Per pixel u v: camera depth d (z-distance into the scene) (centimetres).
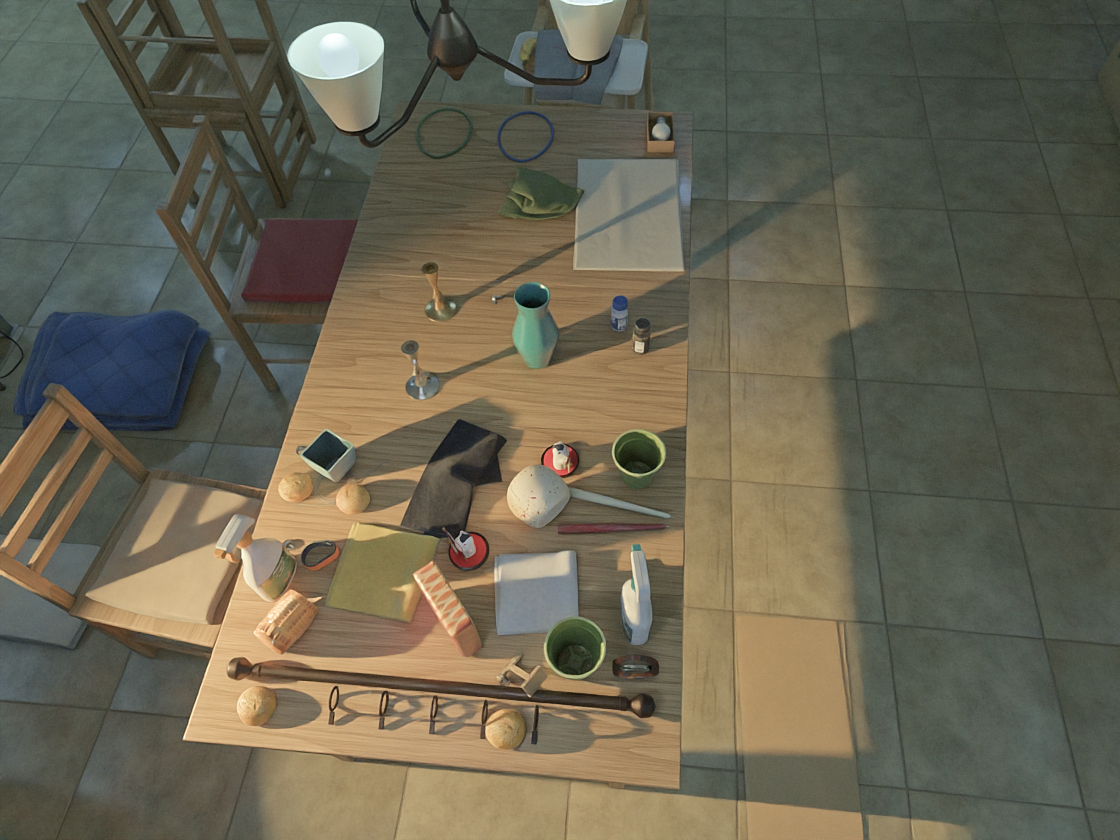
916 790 214.7
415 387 195.9
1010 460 267.4
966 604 241.4
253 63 317.3
